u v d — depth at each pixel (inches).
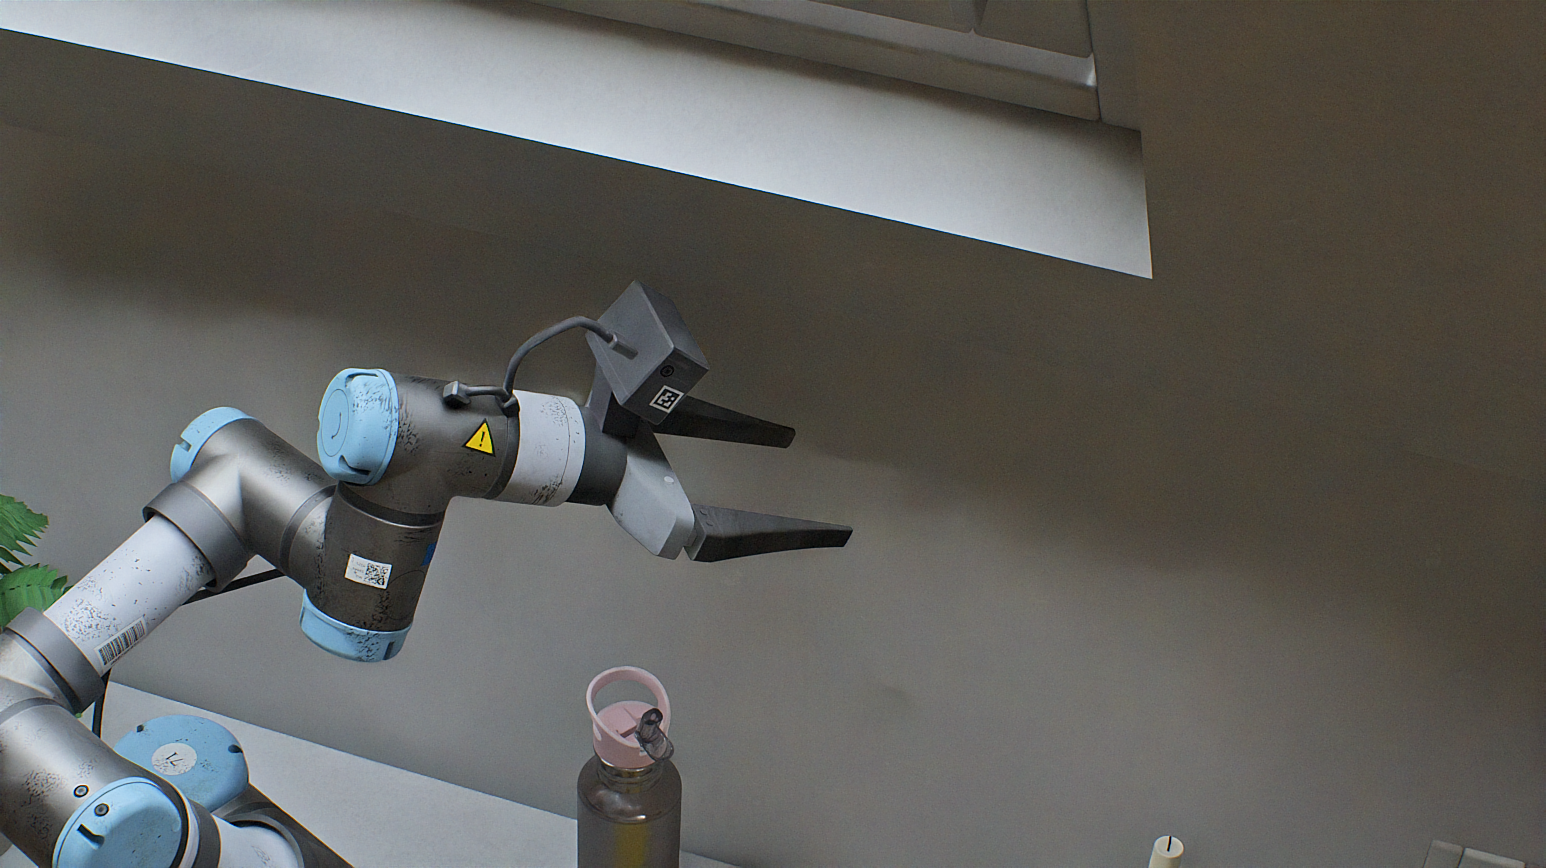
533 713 73.74
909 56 52.66
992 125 53.71
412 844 73.51
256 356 69.08
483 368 66.68
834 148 54.16
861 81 54.44
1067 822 69.42
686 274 62.41
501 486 57.02
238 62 57.03
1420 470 59.13
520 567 70.47
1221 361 56.49
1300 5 37.69
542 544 69.68
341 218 65.27
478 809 74.71
